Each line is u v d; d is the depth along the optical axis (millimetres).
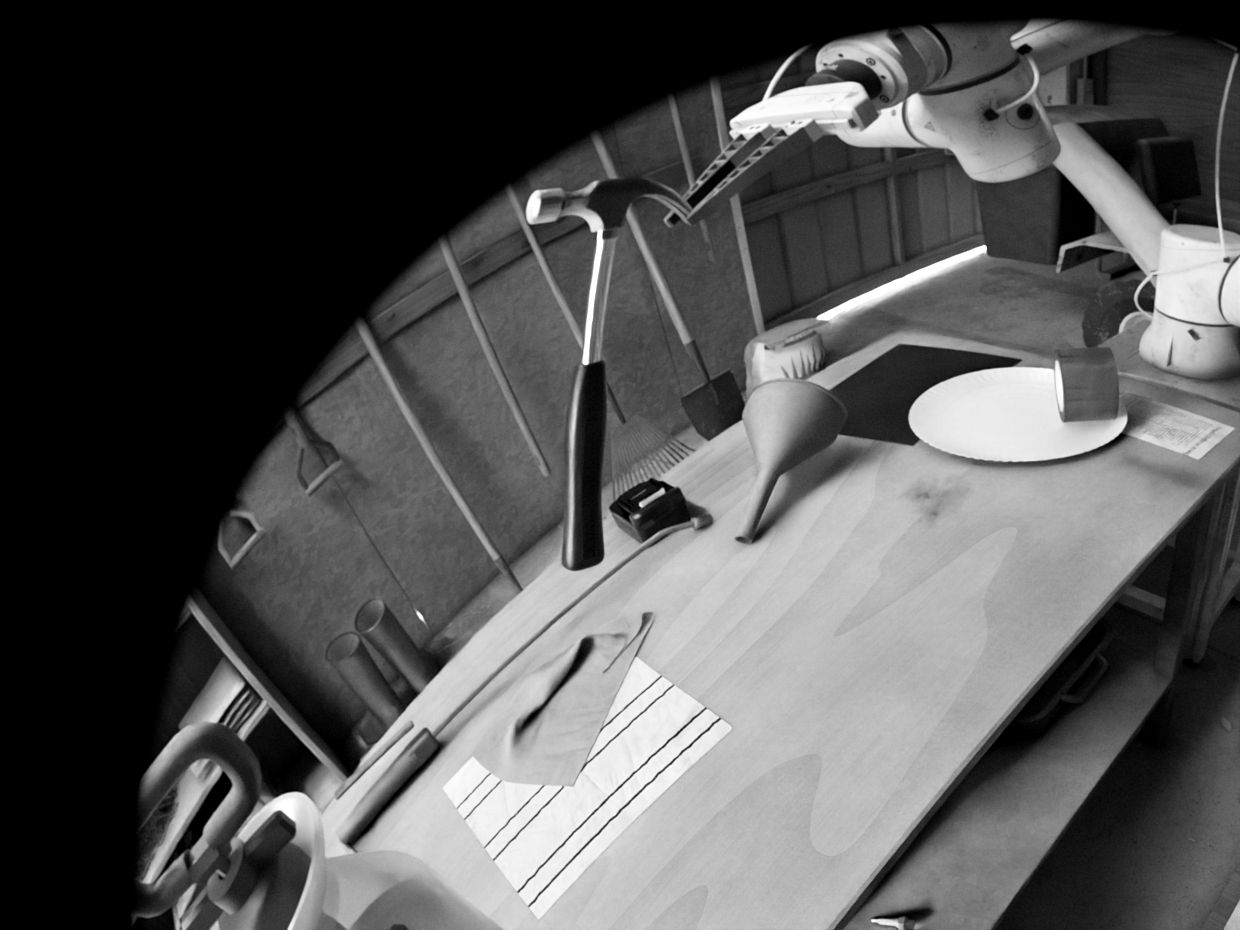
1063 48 461
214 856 240
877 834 660
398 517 1546
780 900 634
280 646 1372
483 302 1320
